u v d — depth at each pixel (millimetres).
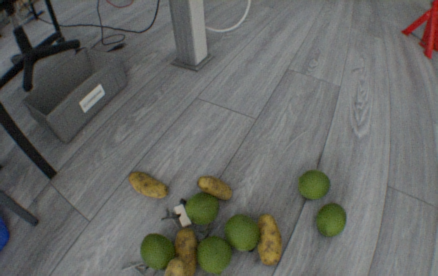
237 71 785
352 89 709
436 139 551
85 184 530
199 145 592
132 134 627
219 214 475
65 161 577
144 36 1014
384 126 599
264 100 686
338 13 1166
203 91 725
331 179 507
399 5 1510
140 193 513
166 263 364
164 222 467
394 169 505
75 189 521
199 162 560
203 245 381
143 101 712
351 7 1266
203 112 666
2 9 555
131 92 746
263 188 507
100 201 500
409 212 424
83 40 1080
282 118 637
